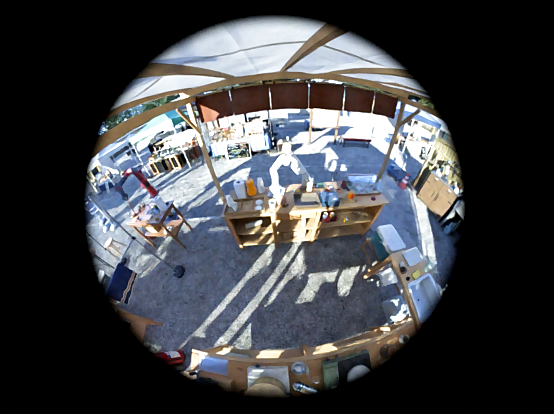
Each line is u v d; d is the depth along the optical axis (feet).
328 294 4.849
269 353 2.957
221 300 4.923
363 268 5.377
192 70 1.151
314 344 3.492
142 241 7.338
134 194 12.706
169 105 2.200
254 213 4.723
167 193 11.590
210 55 0.865
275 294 5.074
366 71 1.597
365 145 17.187
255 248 6.766
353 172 11.483
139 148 12.739
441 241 5.184
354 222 5.605
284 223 5.942
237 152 14.916
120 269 2.665
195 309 4.563
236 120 41.733
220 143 14.333
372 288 4.665
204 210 9.225
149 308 4.242
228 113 3.708
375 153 14.990
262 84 3.131
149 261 6.202
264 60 1.494
